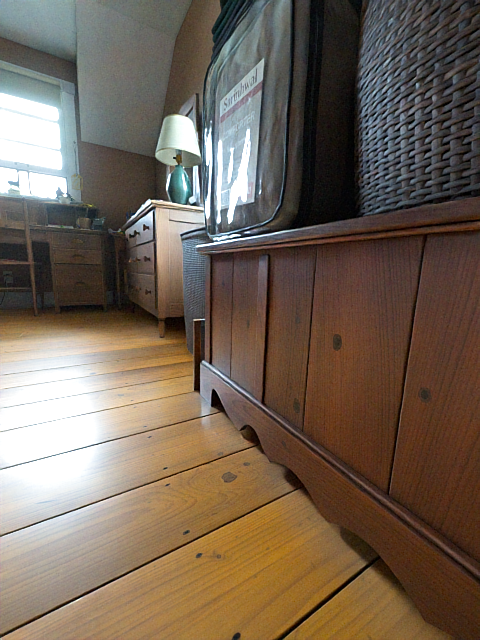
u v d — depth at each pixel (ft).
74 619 1.090
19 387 3.131
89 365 3.898
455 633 0.983
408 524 1.128
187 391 3.158
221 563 1.314
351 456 1.404
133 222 6.875
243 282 2.219
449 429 1.012
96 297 8.435
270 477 1.873
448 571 0.989
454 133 0.970
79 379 3.401
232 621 1.098
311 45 1.549
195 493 1.719
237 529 1.489
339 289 1.401
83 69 7.729
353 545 1.420
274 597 1.183
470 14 0.882
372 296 1.244
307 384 1.650
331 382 1.487
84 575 1.245
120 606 1.136
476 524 0.959
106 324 6.718
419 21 1.022
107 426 2.417
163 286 5.361
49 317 7.406
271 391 1.979
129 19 7.177
